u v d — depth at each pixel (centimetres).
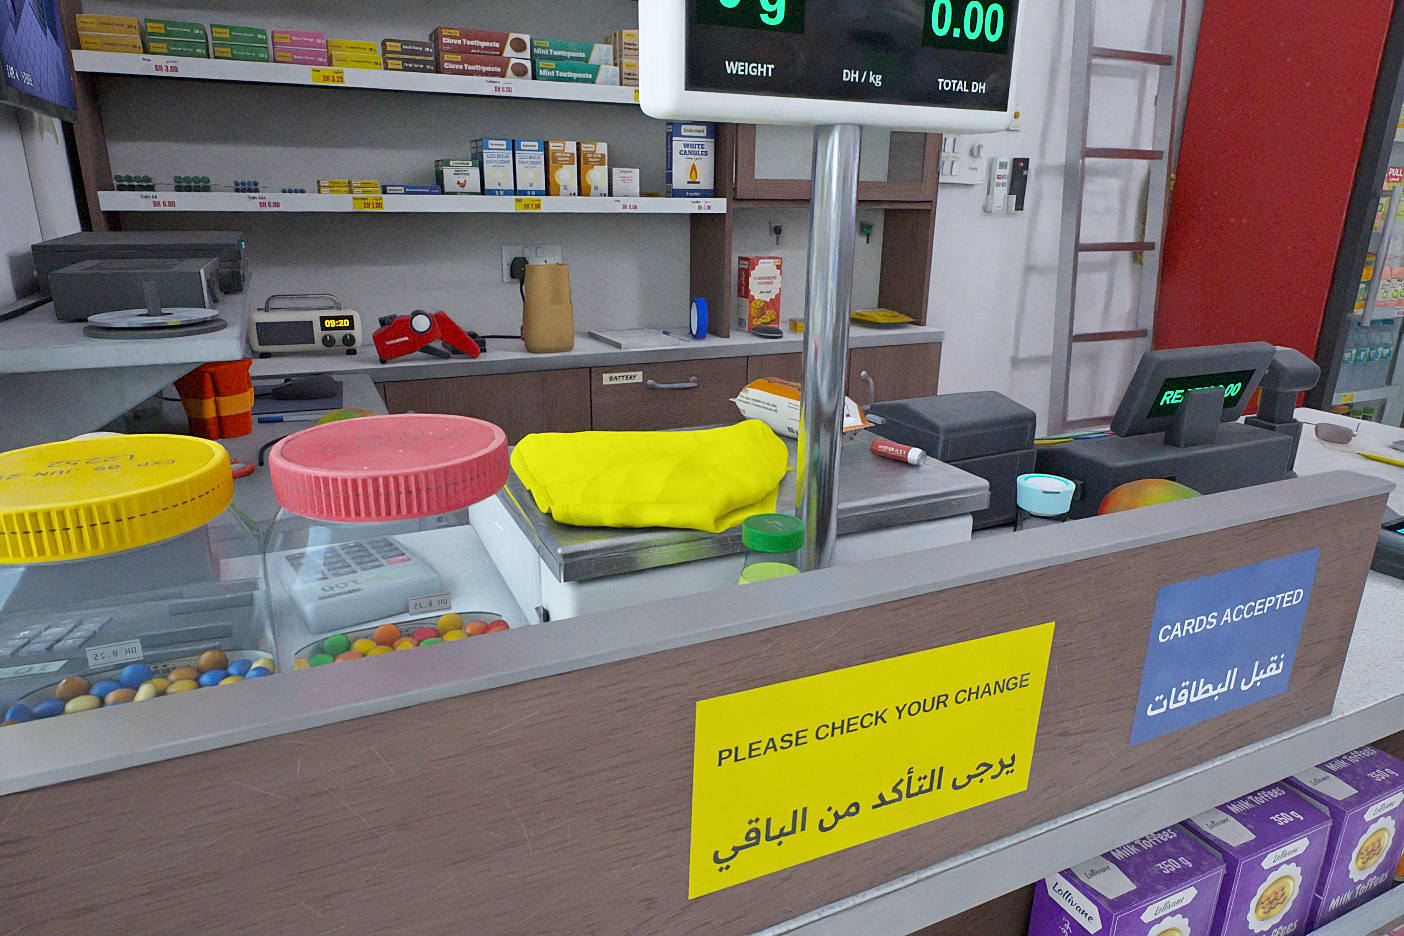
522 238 210.5
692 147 204.9
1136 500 84.6
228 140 179.8
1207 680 54.6
